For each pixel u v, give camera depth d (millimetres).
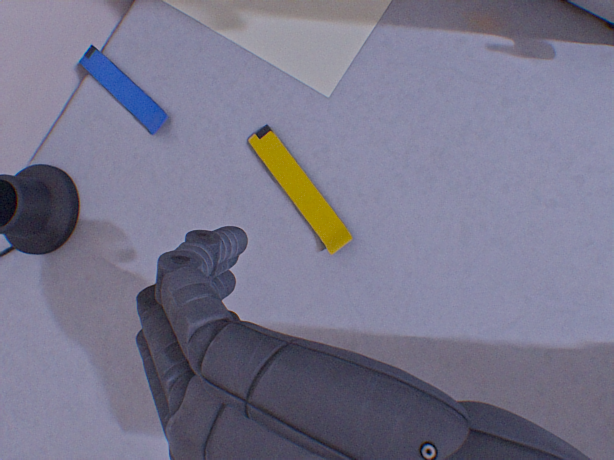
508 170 302
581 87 295
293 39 349
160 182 368
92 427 364
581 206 288
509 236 298
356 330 317
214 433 107
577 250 287
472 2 318
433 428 90
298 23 350
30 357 385
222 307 123
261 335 109
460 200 308
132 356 360
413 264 312
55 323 382
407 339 308
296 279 332
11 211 388
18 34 362
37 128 427
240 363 103
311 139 339
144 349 165
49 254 390
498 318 295
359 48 335
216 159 357
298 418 97
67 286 382
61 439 370
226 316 120
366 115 330
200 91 367
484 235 302
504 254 297
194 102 367
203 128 363
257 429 104
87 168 388
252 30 359
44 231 377
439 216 310
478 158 307
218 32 367
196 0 375
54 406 375
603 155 288
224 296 206
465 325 300
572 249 288
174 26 379
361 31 336
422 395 95
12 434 383
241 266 344
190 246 151
